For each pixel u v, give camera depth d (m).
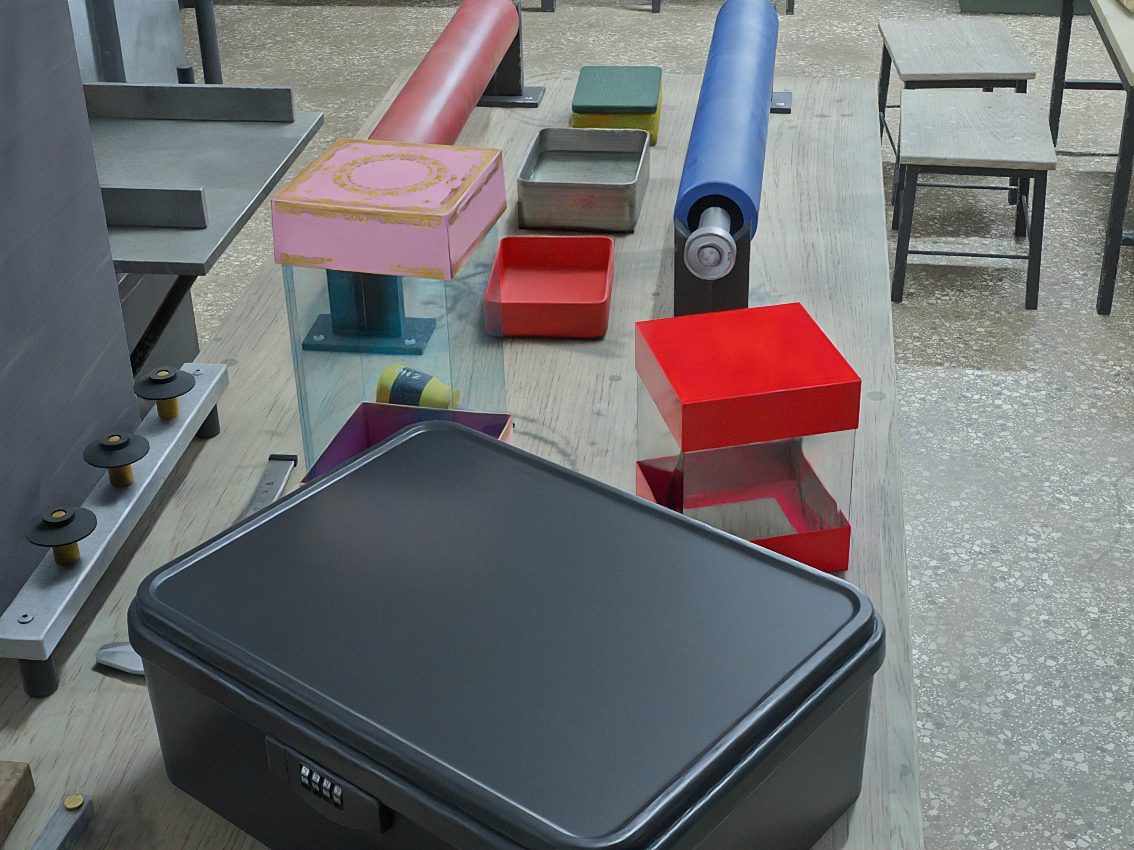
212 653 0.728
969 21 3.751
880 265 1.309
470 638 0.730
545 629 0.734
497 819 0.635
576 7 4.998
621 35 4.738
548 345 1.204
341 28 4.872
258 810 0.758
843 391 0.889
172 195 1.371
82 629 0.919
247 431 1.106
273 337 1.226
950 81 3.465
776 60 4.502
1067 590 2.361
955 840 1.938
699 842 0.647
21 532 1.007
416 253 0.882
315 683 0.706
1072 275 3.271
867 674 0.730
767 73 1.400
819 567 0.944
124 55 3.495
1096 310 3.131
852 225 1.379
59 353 1.048
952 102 3.278
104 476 0.974
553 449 1.075
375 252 0.889
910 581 2.391
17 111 0.975
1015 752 2.068
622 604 0.749
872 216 1.394
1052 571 2.403
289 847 0.753
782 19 4.835
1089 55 4.476
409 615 0.746
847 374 0.893
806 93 1.672
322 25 4.905
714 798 0.651
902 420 2.793
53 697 0.868
